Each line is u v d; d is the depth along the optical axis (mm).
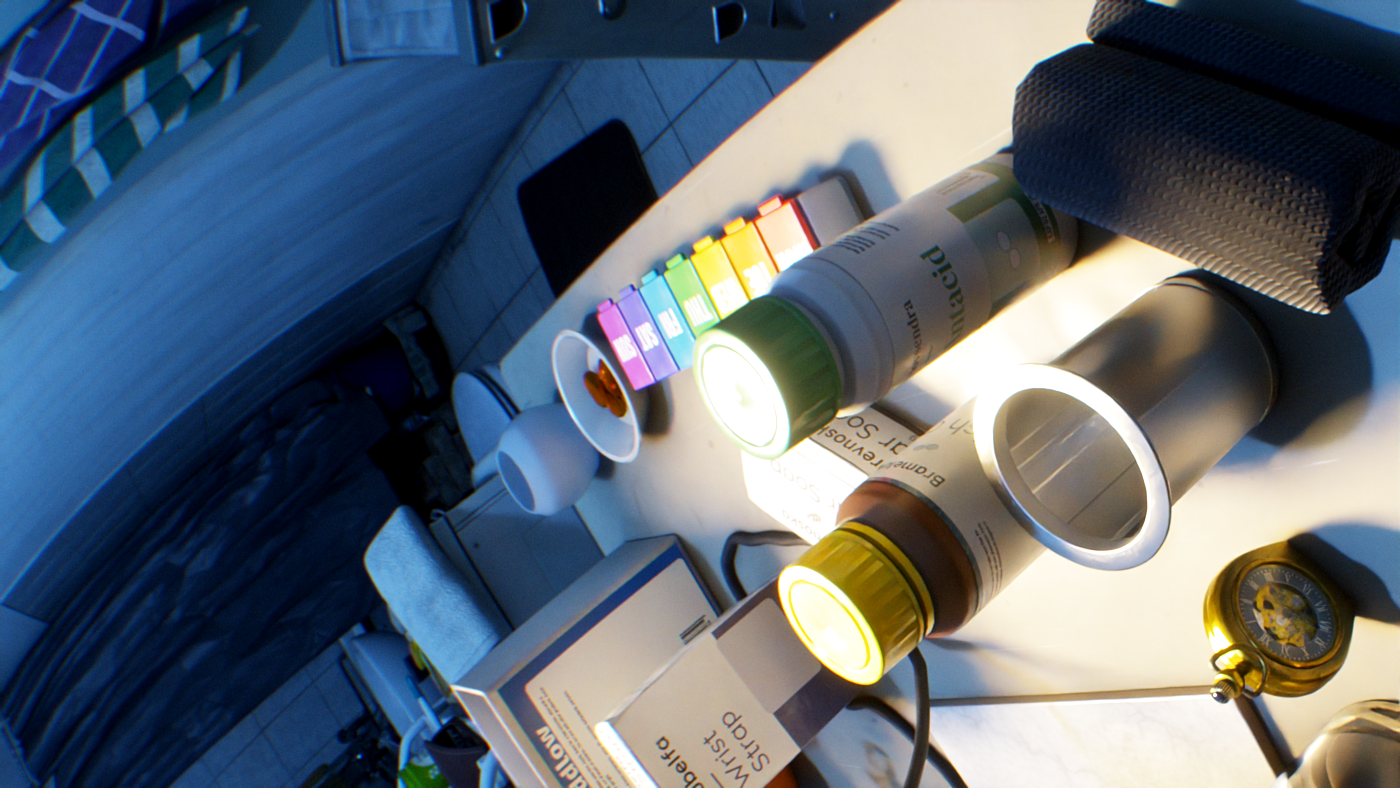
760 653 553
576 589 633
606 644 593
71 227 802
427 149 1826
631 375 506
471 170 2204
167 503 2341
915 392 438
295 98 1120
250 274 1610
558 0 725
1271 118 246
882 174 380
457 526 1131
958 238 310
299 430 2615
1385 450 334
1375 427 332
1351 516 356
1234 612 351
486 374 1967
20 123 595
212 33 873
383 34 787
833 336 285
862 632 334
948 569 345
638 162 1942
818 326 283
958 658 530
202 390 1958
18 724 1776
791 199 376
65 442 1288
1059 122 258
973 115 343
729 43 901
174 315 1404
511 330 2685
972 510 352
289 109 1135
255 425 2609
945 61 336
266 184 1306
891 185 380
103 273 965
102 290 1005
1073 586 452
